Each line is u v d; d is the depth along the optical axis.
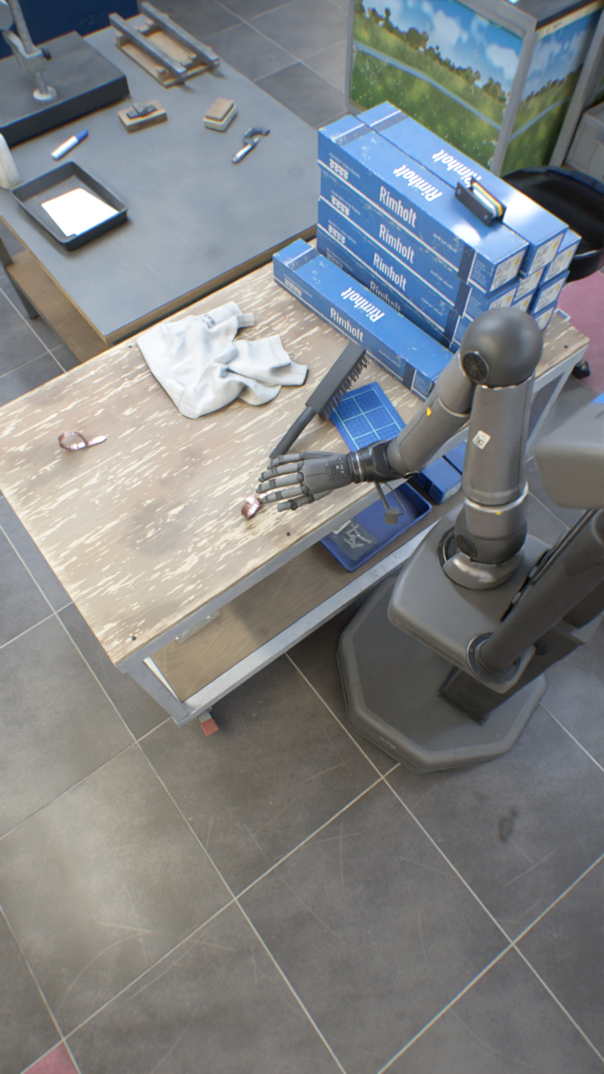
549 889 1.623
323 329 1.445
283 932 1.598
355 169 1.258
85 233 1.541
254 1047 1.495
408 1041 1.492
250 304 1.486
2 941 1.607
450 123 2.515
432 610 1.106
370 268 1.402
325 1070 1.472
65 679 1.904
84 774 1.782
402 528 1.882
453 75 2.382
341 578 1.820
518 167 2.544
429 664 1.636
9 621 1.992
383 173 1.217
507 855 1.660
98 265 1.543
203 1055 1.491
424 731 1.562
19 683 1.903
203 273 1.521
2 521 2.154
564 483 0.528
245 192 1.649
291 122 1.777
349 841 1.686
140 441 1.321
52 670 1.918
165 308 1.490
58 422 1.348
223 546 1.207
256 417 1.340
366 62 2.689
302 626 1.758
